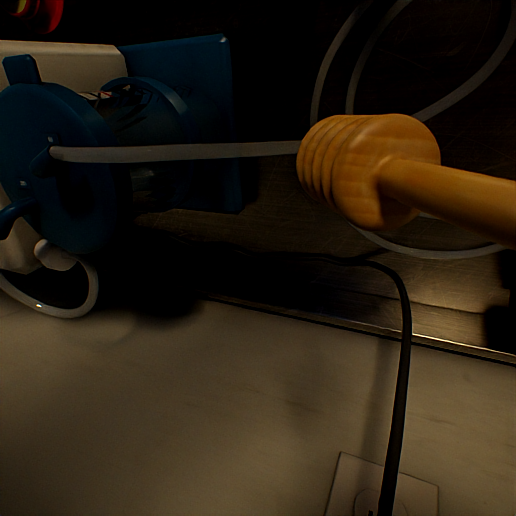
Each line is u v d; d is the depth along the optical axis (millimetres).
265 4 345
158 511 251
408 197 52
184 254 540
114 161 196
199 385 351
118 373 373
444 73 310
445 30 297
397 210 64
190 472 274
